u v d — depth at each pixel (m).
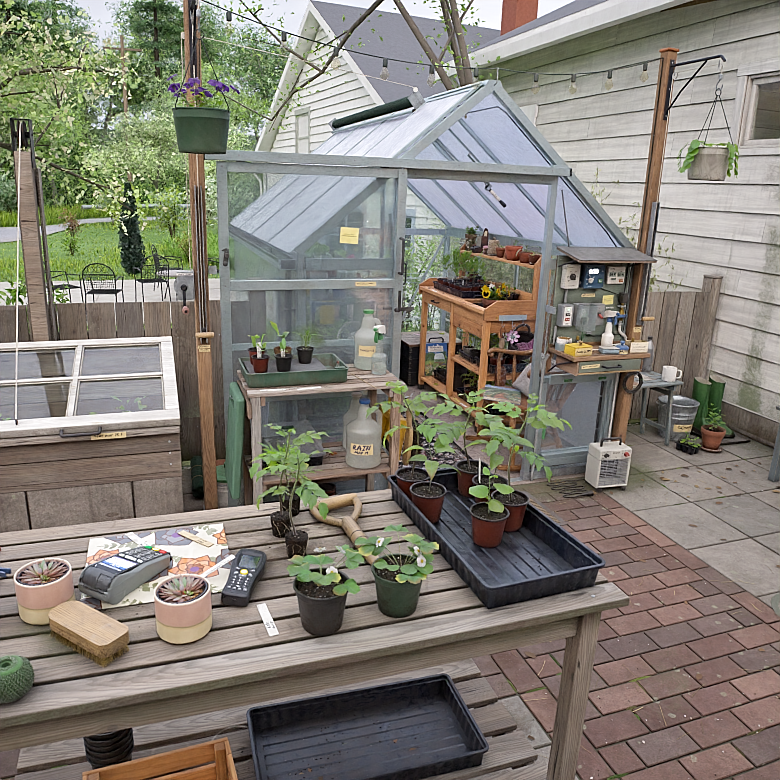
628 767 1.889
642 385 4.140
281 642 1.169
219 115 2.297
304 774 1.529
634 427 4.752
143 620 1.206
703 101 4.775
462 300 4.660
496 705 1.767
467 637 1.216
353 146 4.190
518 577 1.382
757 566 2.977
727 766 1.896
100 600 1.253
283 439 3.083
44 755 1.546
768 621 2.578
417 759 1.582
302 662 1.116
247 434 3.000
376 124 4.329
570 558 1.438
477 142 3.826
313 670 1.160
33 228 3.028
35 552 1.410
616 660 2.349
